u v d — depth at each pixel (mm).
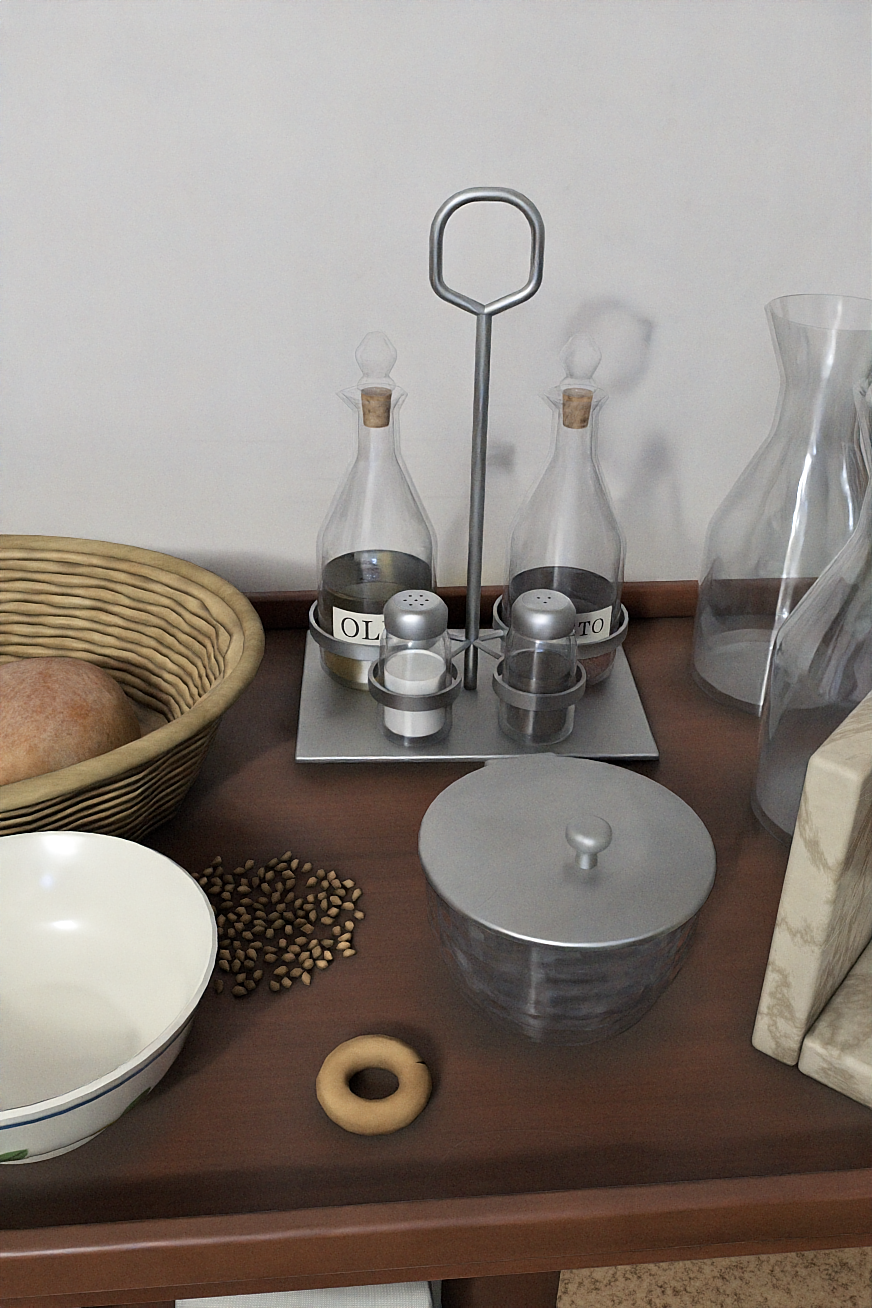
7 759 535
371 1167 413
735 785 600
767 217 763
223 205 730
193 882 444
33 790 461
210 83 697
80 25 677
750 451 840
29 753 536
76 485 807
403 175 731
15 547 643
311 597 713
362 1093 439
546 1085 443
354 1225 370
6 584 644
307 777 599
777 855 555
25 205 720
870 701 423
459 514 843
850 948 461
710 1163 417
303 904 522
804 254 777
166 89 697
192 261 744
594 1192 381
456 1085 442
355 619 623
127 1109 393
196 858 546
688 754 622
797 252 776
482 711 634
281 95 704
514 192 530
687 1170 414
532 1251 382
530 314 779
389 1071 447
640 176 744
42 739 539
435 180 734
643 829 454
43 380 771
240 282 753
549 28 700
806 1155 420
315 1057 452
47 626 646
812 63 722
